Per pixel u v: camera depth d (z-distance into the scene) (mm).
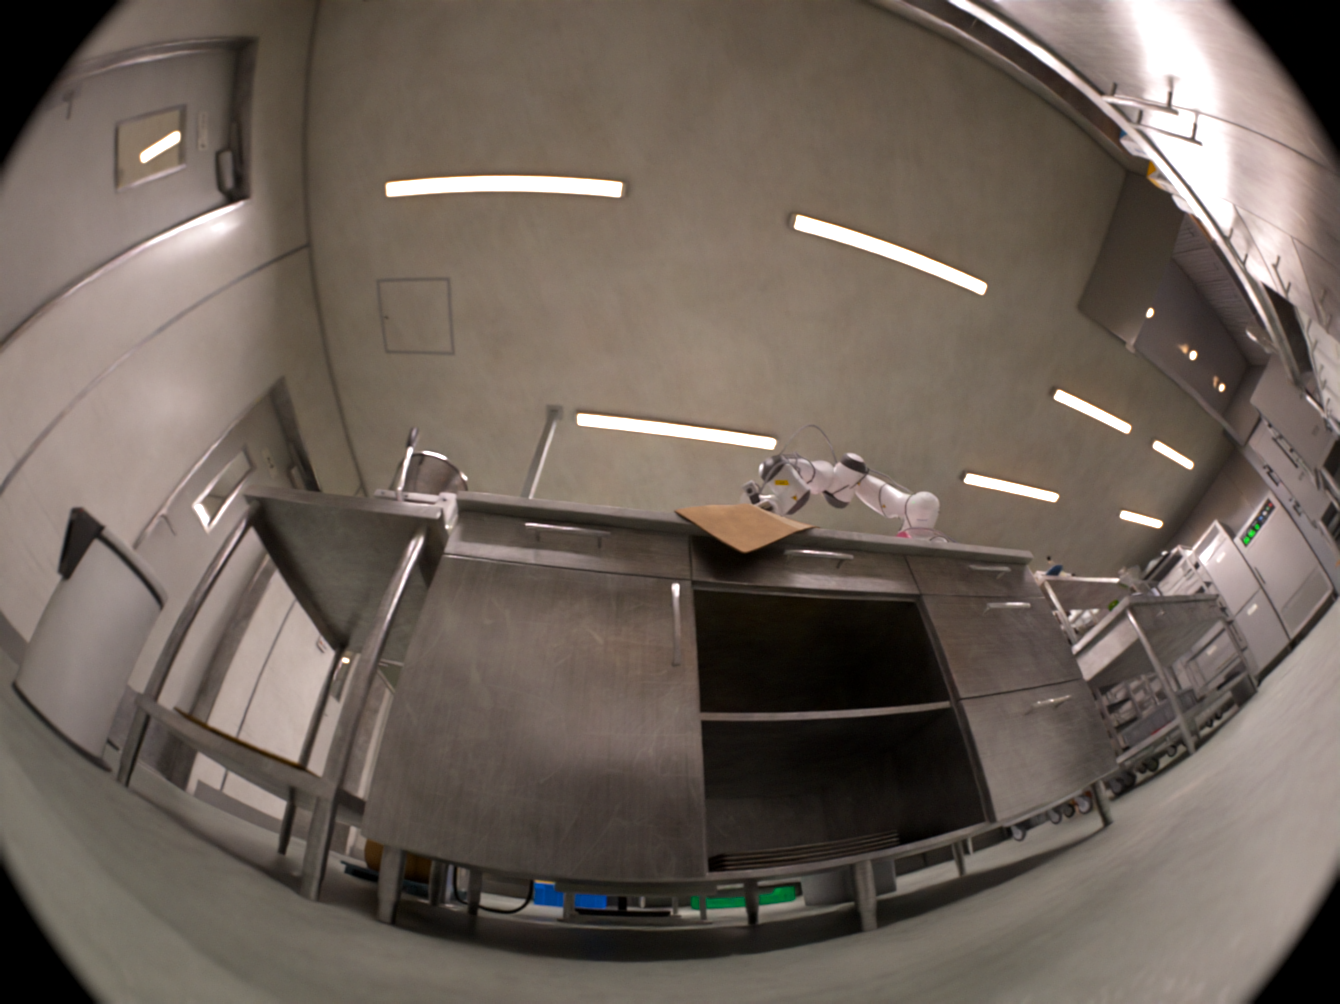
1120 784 1410
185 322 1068
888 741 925
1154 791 652
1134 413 2577
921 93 1381
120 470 851
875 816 962
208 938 84
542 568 881
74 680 263
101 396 692
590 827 554
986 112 1371
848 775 1133
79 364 544
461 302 2171
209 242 1044
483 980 251
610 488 3117
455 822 515
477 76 1344
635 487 3116
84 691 281
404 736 588
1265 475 1954
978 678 833
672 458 2955
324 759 2514
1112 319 1793
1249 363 1762
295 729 2080
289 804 855
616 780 614
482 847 499
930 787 800
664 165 1751
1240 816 103
